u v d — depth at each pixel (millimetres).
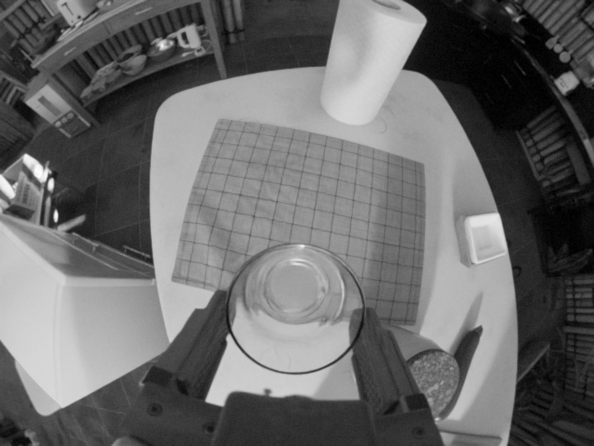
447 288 327
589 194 744
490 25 745
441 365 177
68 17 402
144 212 1070
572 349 841
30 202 593
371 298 317
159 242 321
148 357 620
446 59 1166
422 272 330
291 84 404
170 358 68
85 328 325
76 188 981
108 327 413
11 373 621
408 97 419
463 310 319
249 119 378
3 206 531
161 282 307
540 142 1200
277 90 398
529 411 606
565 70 604
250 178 349
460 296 325
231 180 348
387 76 260
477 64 1154
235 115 379
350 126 385
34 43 459
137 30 914
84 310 328
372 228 342
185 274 310
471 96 1480
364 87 287
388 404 62
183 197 339
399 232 343
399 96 417
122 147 1157
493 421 254
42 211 1016
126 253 1014
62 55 514
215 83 398
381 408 66
